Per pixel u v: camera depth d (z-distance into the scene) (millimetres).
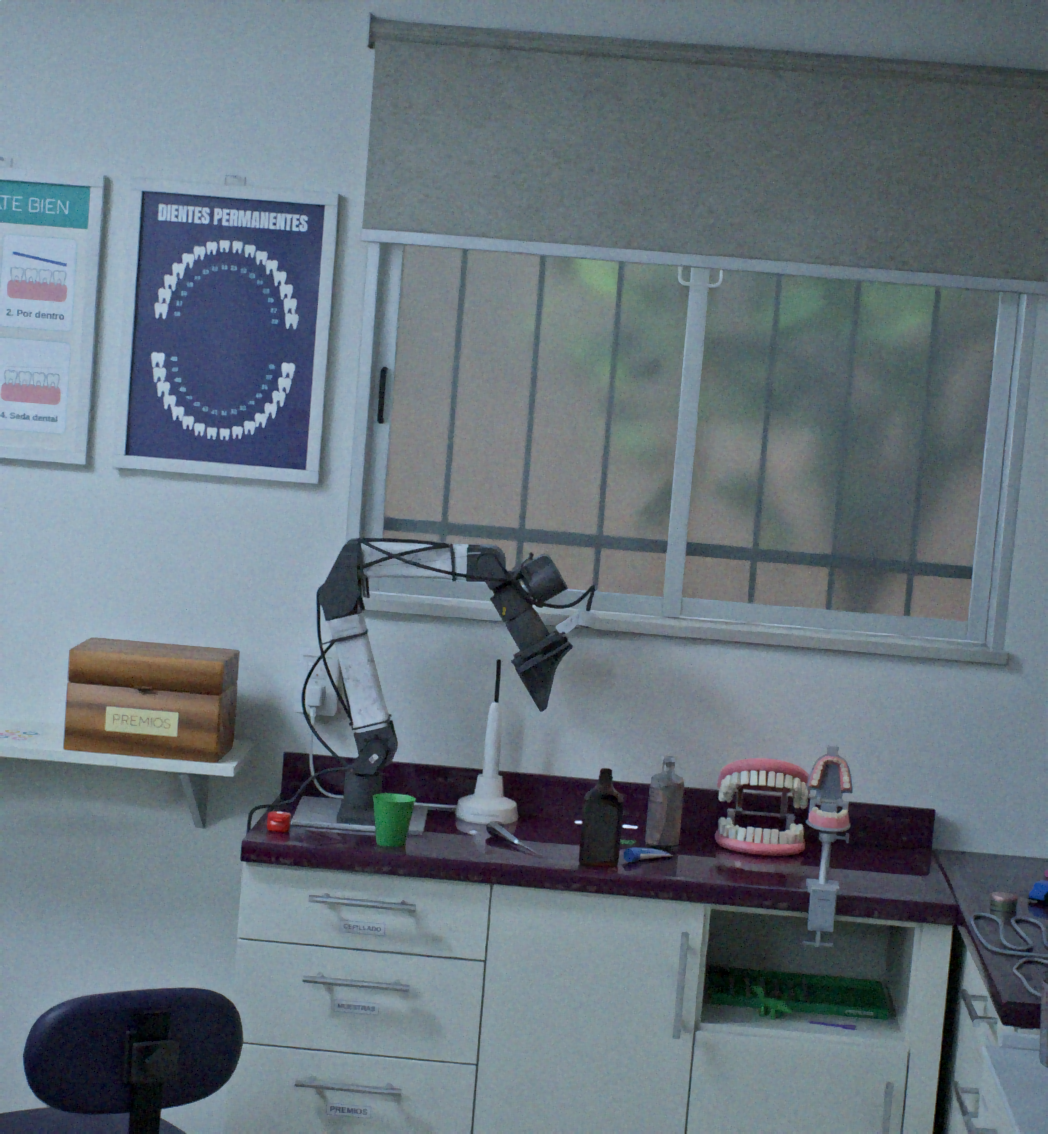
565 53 4566
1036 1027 3661
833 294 4701
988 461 4707
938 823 4698
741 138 4556
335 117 4636
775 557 4752
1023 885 4431
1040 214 4541
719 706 4699
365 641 4498
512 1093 4336
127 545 4730
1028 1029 3663
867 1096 4304
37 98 4662
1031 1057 3573
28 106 4664
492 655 4713
